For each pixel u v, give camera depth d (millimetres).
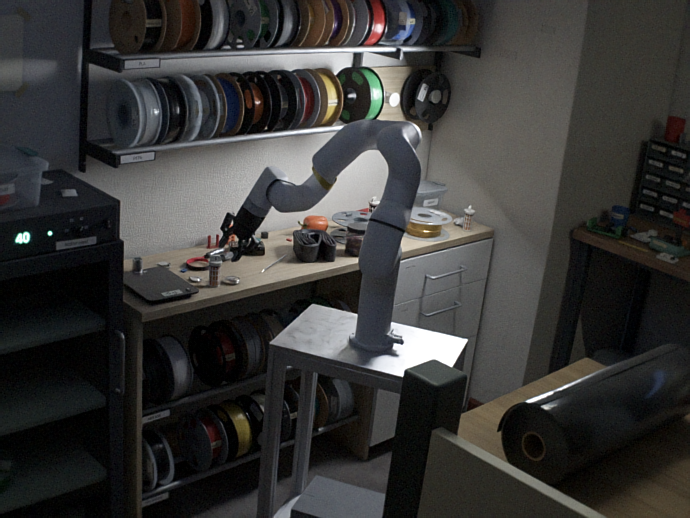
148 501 2833
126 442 2715
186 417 3004
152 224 2932
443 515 570
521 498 522
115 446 2597
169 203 2953
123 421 2704
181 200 2982
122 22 2507
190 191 2996
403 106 3506
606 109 3402
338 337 2592
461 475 553
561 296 3596
